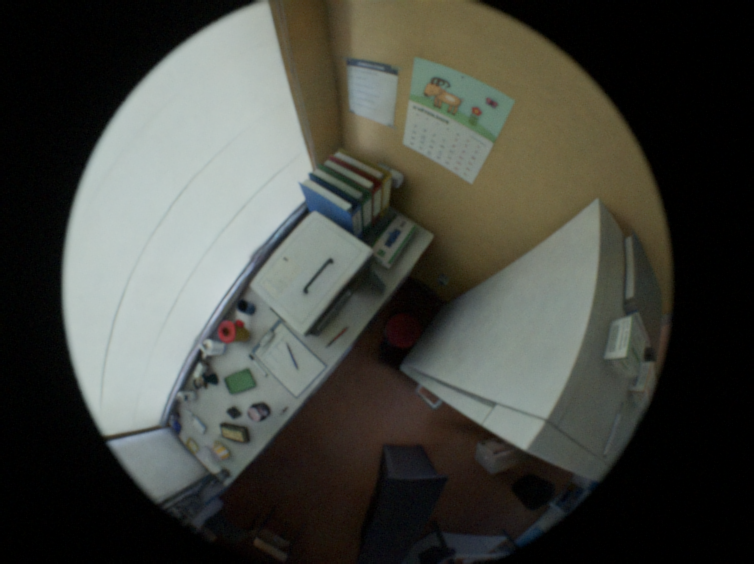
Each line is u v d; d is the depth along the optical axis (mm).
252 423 933
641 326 198
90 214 171
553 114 282
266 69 374
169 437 786
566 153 347
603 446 166
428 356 1200
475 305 1028
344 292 931
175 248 563
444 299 1902
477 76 344
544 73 193
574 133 273
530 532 873
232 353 1023
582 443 185
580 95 163
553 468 1374
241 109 441
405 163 893
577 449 183
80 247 167
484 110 439
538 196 556
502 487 1413
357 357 1853
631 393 179
